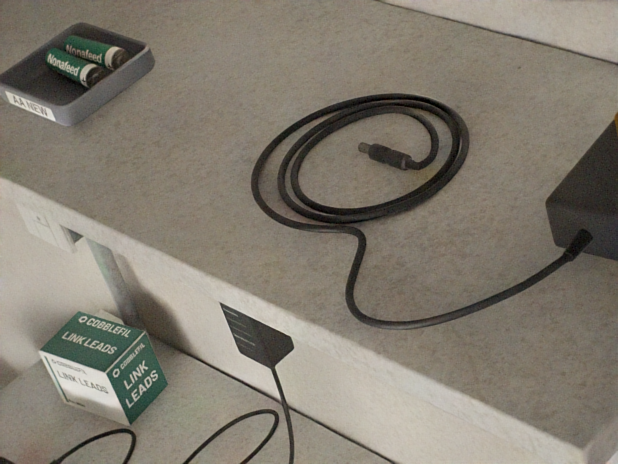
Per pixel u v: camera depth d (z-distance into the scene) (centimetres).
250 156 91.1
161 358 159.9
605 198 75.0
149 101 98.8
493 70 91.4
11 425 158.0
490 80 90.7
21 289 184.7
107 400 152.4
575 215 75.3
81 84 102.1
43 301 181.8
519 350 73.0
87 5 111.0
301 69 97.0
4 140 99.8
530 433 69.4
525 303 75.4
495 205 81.7
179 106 97.4
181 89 98.9
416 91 91.8
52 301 179.6
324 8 102.0
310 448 144.5
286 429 147.3
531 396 70.6
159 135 95.4
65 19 110.3
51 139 98.4
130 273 158.2
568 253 74.8
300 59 97.9
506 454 125.5
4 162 97.7
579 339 72.5
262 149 91.4
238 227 86.1
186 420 151.8
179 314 155.6
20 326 193.3
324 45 98.5
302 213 85.0
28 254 175.9
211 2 106.6
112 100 100.1
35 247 173.0
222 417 150.8
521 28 92.9
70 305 176.2
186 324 155.9
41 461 152.7
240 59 99.8
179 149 93.7
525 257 78.0
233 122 94.4
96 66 100.3
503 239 79.5
